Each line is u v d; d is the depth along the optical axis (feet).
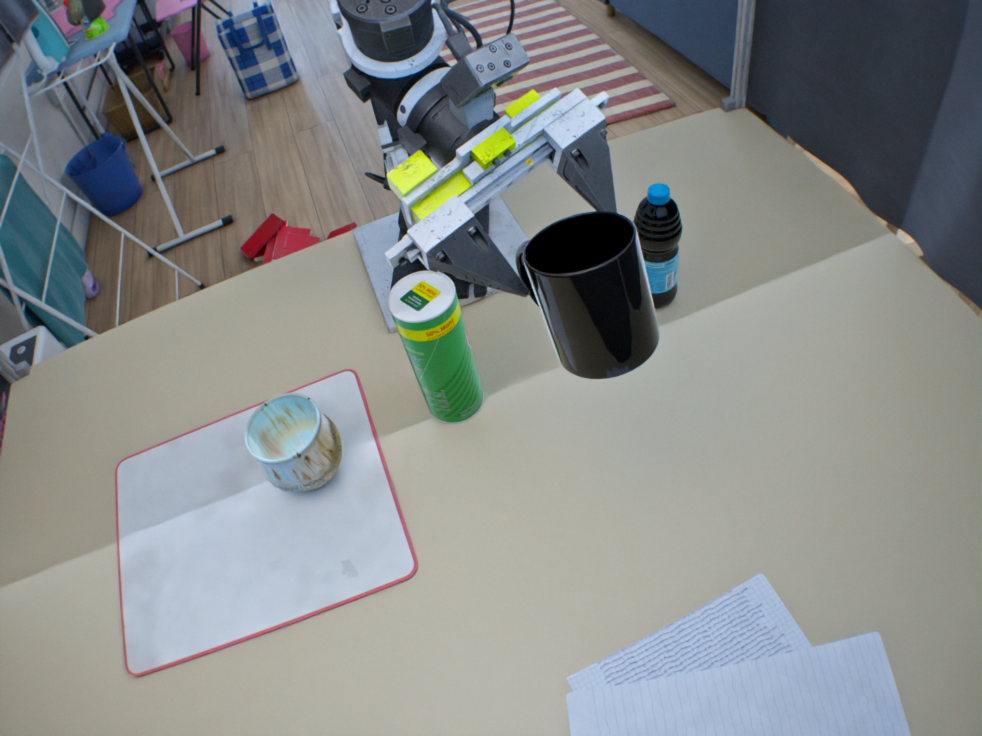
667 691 1.774
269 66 9.610
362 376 2.646
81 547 2.345
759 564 1.956
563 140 1.466
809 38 2.719
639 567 2.016
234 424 2.582
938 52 2.058
